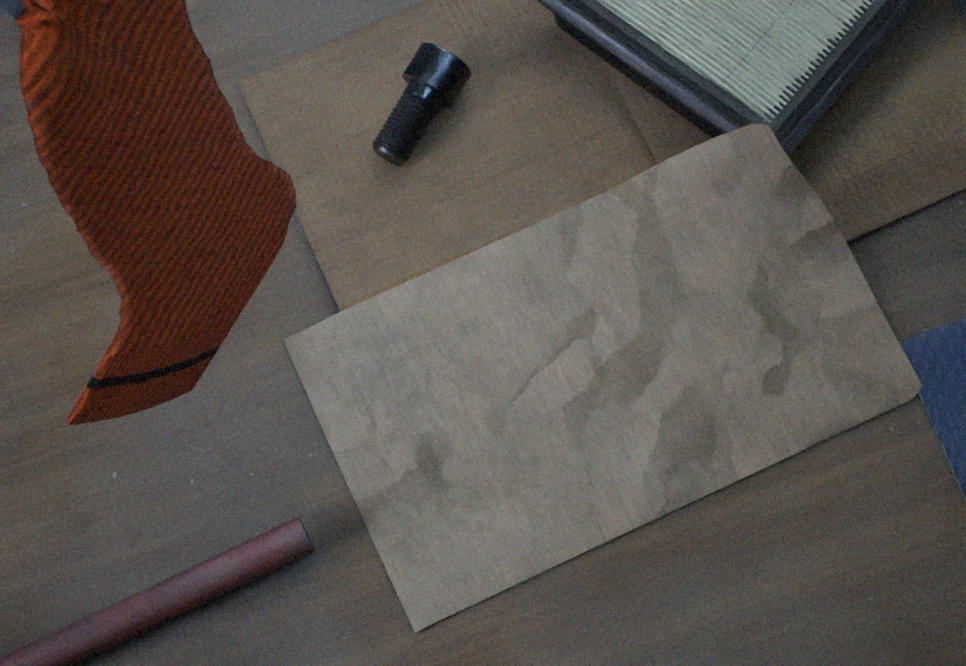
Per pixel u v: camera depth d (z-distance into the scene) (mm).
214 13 1092
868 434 999
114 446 1014
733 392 1008
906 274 1026
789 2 1041
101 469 1010
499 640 973
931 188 1036
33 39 609
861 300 1018
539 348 1015
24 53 614
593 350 1014
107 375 817
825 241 1020
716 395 1008
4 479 1011
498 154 1053
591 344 1015
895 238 1033
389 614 980
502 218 1041
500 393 1009
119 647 980
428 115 1043
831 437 999
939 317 1018
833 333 1016
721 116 1009
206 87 693
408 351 1018
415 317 1023
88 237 719
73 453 1013
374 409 1009
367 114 1064
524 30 1076
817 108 1009
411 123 1039
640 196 1036
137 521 1000
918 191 1036
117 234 728
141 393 846
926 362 1008
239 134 736
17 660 961
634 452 1000
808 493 991
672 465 997
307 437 1011
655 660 967
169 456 1011
